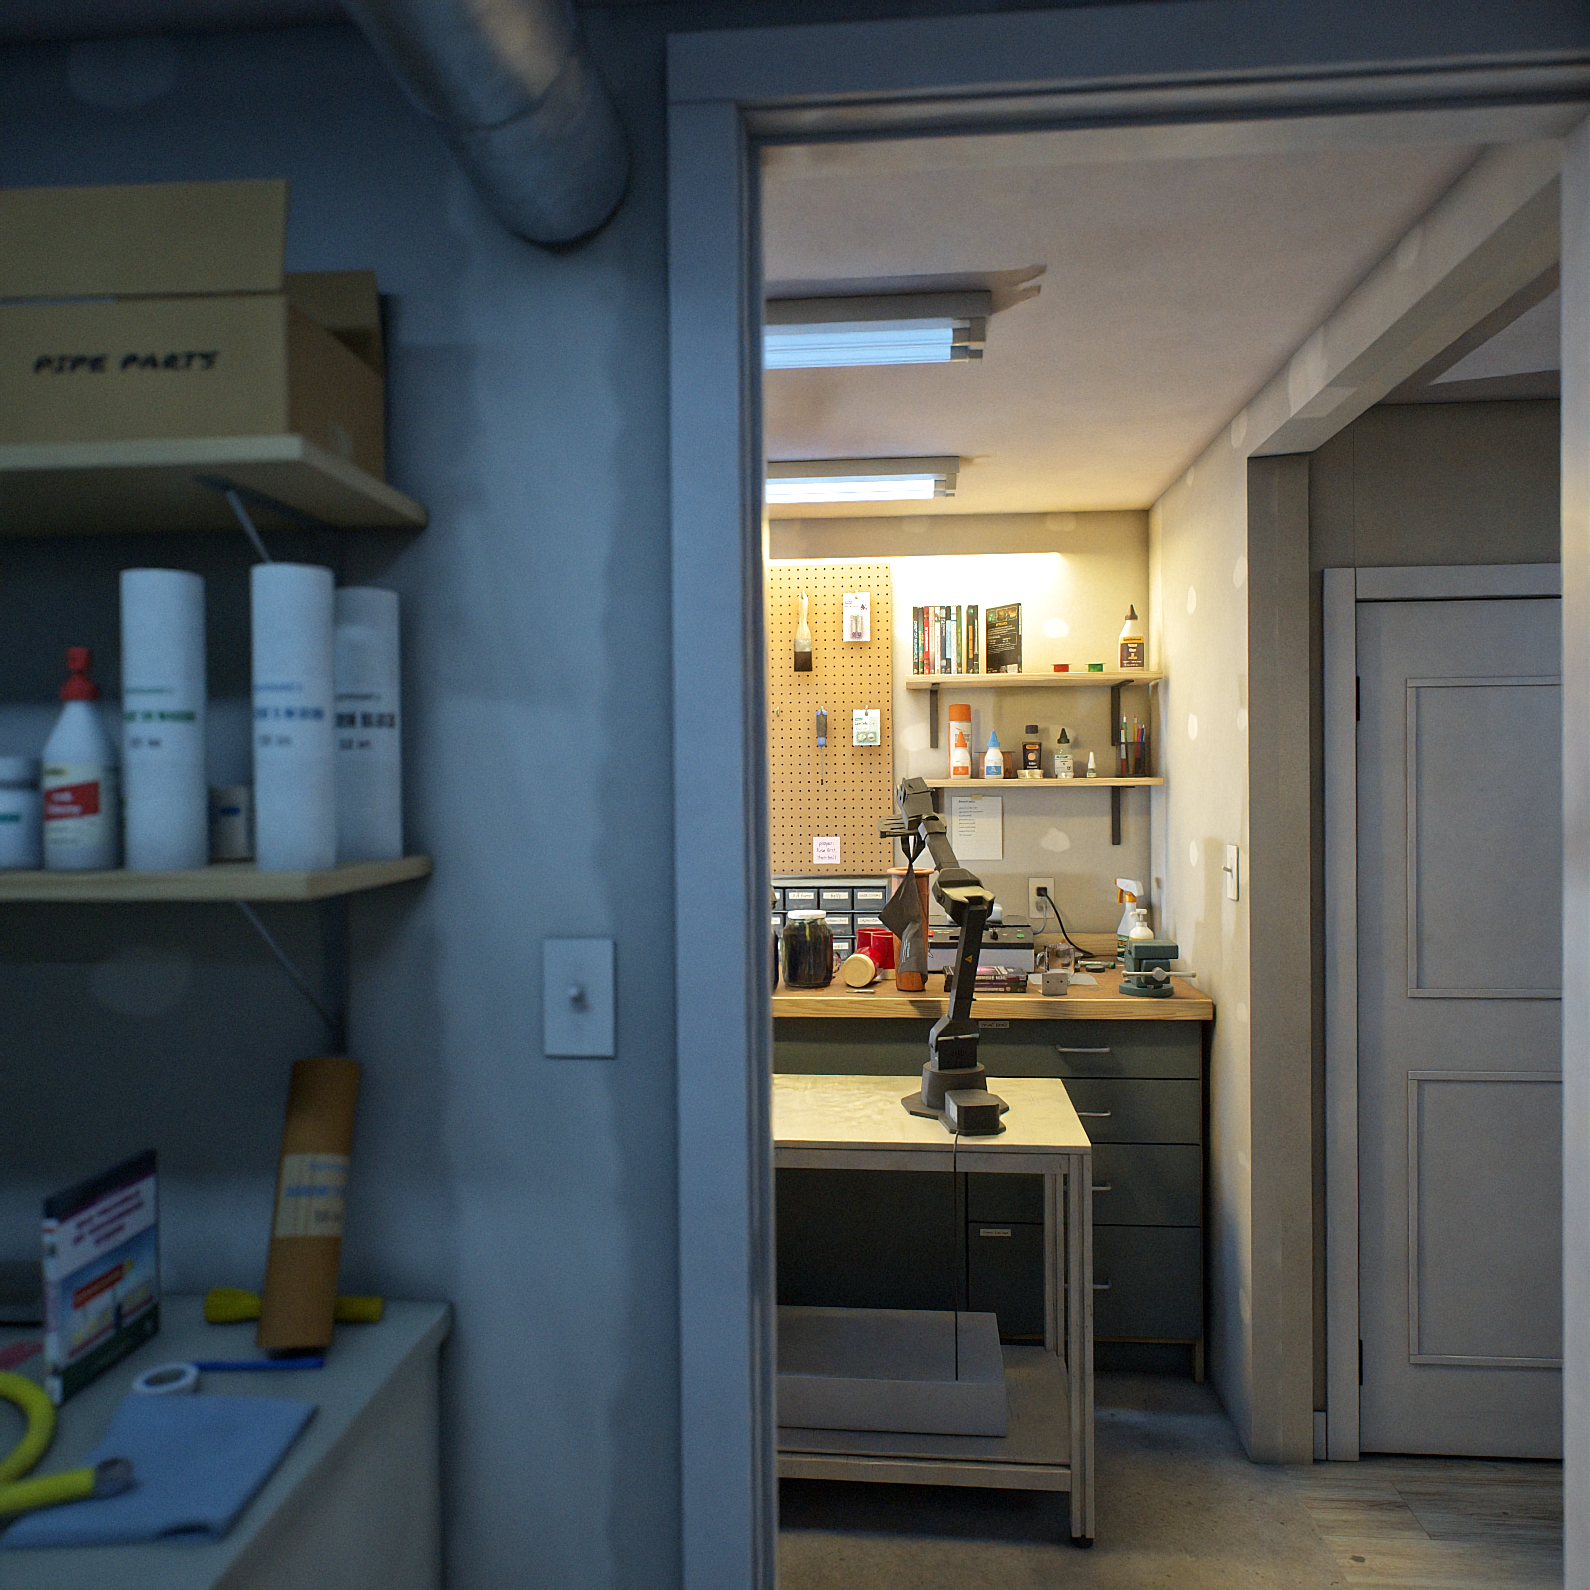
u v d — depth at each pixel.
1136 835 3.369
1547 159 1.292
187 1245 1.197
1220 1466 2.422
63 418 0.958
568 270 1.152
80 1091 1.204
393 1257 1.179
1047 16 1.093
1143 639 3.210
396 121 1.164
